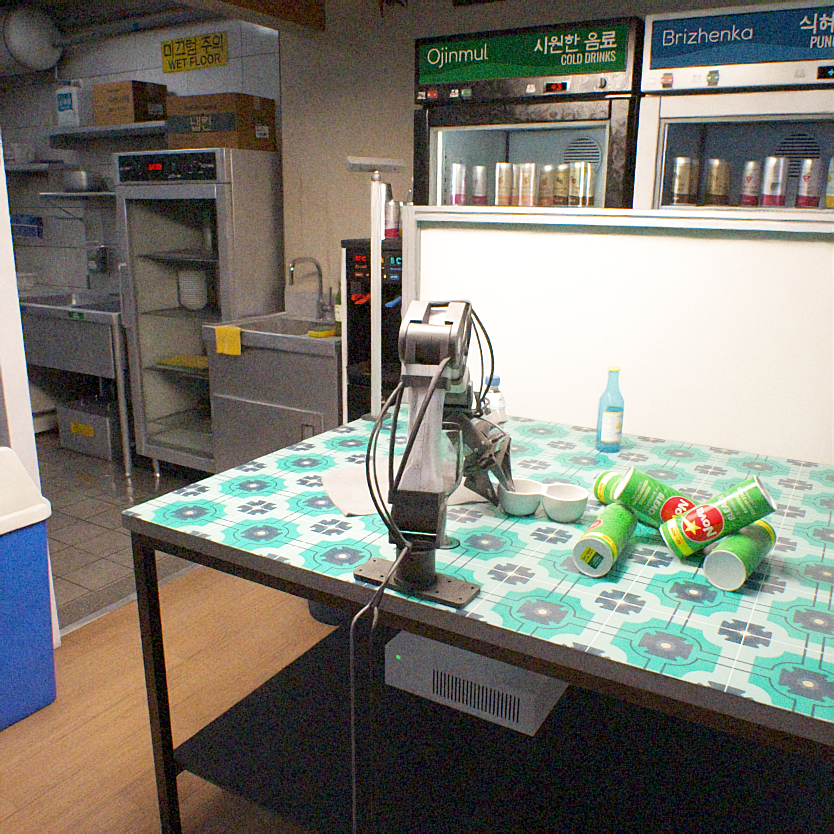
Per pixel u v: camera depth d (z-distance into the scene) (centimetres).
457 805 155.6
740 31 188.0
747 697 95.0
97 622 265.9
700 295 189.7
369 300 278.0
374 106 322.9
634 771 165.4
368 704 187.6
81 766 196.7
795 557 133.9
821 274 175.2
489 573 127.4
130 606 277.0
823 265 174.6
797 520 150.1
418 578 119.6
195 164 336.4
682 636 108.9
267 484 166.5
